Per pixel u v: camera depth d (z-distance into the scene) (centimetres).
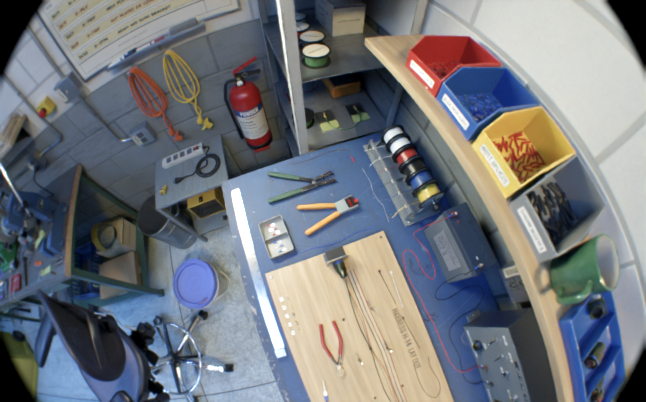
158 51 70.7
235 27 77.3
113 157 102.2
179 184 113.2
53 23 32.4
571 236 24.9
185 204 170.9
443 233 60.1
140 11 52.1
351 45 69.8
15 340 91.3
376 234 69.1
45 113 52.9
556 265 25.0
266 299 63.5
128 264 131.0
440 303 62.2
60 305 50.8
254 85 97.1
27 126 53.3
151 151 113.6
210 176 114.7
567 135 29.2
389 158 81.4
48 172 80.0
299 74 58.2
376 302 61.4
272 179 78.8
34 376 89.5
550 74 27.7
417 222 72.3
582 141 26.3
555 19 20.8
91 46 50.8
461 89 38.3
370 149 78.3
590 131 24.0
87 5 37.1
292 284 63.6
